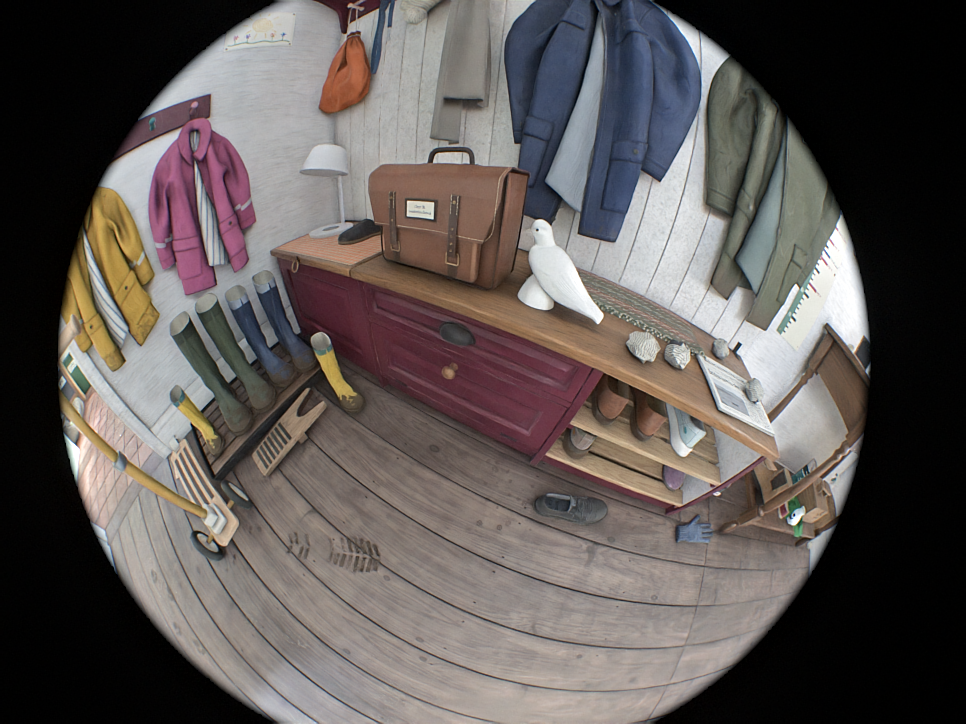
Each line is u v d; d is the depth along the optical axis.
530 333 0.401
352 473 0.622
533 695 0.168
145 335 0.297
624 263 0.559
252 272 0.702
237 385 0.726
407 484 0.622
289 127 0.475
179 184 0.217
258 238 0.659
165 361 0.425
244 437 0.584
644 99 0.197
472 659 0.273
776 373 0.361
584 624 0.323
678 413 0.476
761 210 0.181
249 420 0.606
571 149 0.368
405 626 0.332
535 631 0.328
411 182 0.368
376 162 0.695
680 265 0.460
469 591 0.419
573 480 0.652
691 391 0.320
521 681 0.211
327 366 0.717
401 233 0.459
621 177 0.369
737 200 0.218
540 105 0.331
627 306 0.496
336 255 0.600
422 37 0.273
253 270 0.703
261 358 0.736
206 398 0.631
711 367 0.364
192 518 0.338
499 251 0.421
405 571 0.445
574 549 0.495
